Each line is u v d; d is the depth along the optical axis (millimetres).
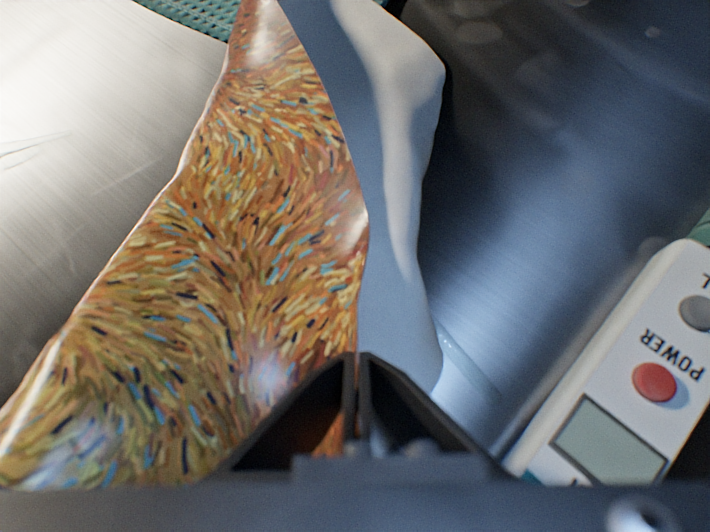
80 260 189
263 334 149
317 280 153
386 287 144
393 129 180
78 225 196
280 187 166
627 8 231
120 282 141
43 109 225
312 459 54
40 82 233
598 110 205
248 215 164
